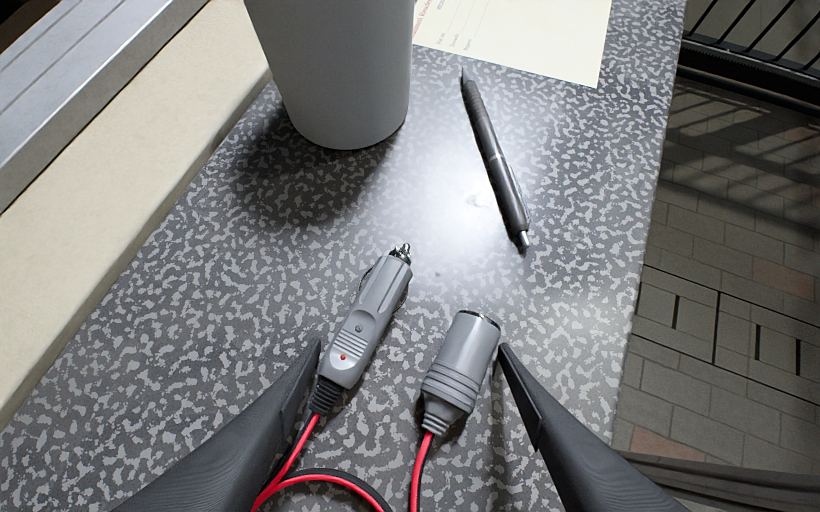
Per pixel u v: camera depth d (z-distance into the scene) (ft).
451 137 0.798
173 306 0.646
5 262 0.648
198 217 0.716
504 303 0.653
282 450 0.559
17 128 0.688
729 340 3.812
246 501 0.324
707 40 4.876
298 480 0.512
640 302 3.969
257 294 0.656
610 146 0.792
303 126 0.742
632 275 0.675
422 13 0.958
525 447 0.563
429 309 0.648
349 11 0.508
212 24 0.898
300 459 0.554
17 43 0.781
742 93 5.188
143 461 0.551
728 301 3.978
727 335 3.833
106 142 0.754
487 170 0.764
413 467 0.551
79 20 0.809
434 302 0.653
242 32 0.888
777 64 4.724
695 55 5.021
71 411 0.577
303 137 0.795
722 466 1.591
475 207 0.729
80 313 0.634
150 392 0.590
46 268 0.644
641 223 0.718
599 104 0.839
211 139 0.773
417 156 0.777
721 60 4.948
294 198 0.735
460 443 0.564
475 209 0.728
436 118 0.819
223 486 0.308
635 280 0.671
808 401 3.586
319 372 0.556
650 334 3.832
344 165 0.767
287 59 0.588
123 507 0.284
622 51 0.909
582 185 0.752
